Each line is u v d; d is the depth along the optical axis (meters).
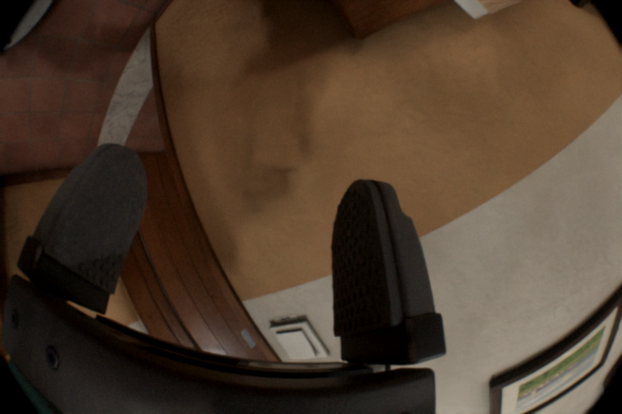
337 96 0.236
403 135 0.214
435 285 0.219
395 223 0.053
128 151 0.056
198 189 0.355
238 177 0.311
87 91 0.468
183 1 0.347
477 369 0.194
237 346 1.096
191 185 0.363
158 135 1.120
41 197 0.476
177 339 0.850
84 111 0.534
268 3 0.249
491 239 0.185
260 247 0.312
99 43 0.336
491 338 0.186
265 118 0.279
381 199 0.059
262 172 0.292
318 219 0.268
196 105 0.336
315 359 0.309
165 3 0.389
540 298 0.151
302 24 0.235
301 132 0.261
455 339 0.211
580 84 0.080
